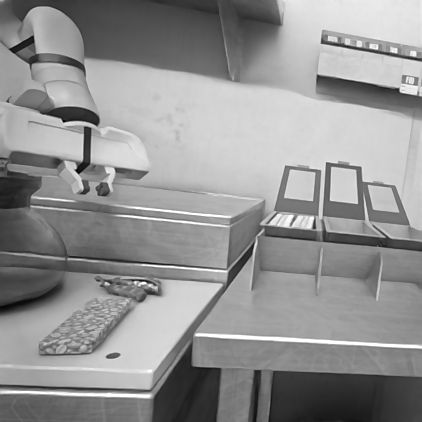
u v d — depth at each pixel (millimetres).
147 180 977
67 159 505
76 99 540
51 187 669
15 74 905
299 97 1006
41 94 494
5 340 340
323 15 989
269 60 983
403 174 1073
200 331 370
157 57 945
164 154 975
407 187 1076
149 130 963
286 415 1113
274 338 378
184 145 980
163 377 346
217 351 370
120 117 950
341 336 400
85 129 537
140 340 371
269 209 1031
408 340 411
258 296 493
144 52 939
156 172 978
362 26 1006
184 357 397
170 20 938
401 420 1169
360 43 938
